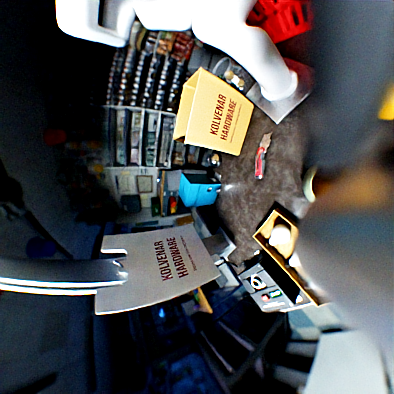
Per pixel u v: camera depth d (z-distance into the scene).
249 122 0.310
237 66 0.279
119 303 0.123
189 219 2.677
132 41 0.505
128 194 2.101
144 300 0.153
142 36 0.500
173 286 0.208
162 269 0.247
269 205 0.270
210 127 0.265
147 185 2.214
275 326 0.304
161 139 1.798
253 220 0.323
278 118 0.206
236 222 0.396
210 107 0.231
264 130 0.264
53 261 0.114
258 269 0.225
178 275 0.242
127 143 1.548
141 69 0.821
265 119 0.252
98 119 1.087
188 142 0.263
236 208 0.399
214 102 0.226
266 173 0.278
